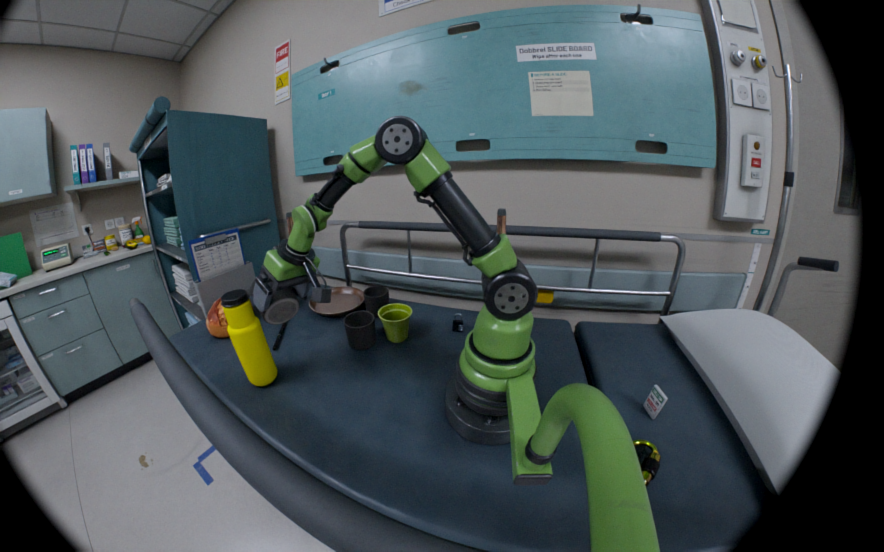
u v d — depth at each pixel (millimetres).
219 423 122
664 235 503
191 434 775
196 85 1495
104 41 832
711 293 489
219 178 910
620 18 460
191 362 487
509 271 294
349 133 937
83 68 809
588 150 606
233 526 431
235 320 403
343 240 995
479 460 288
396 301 850
